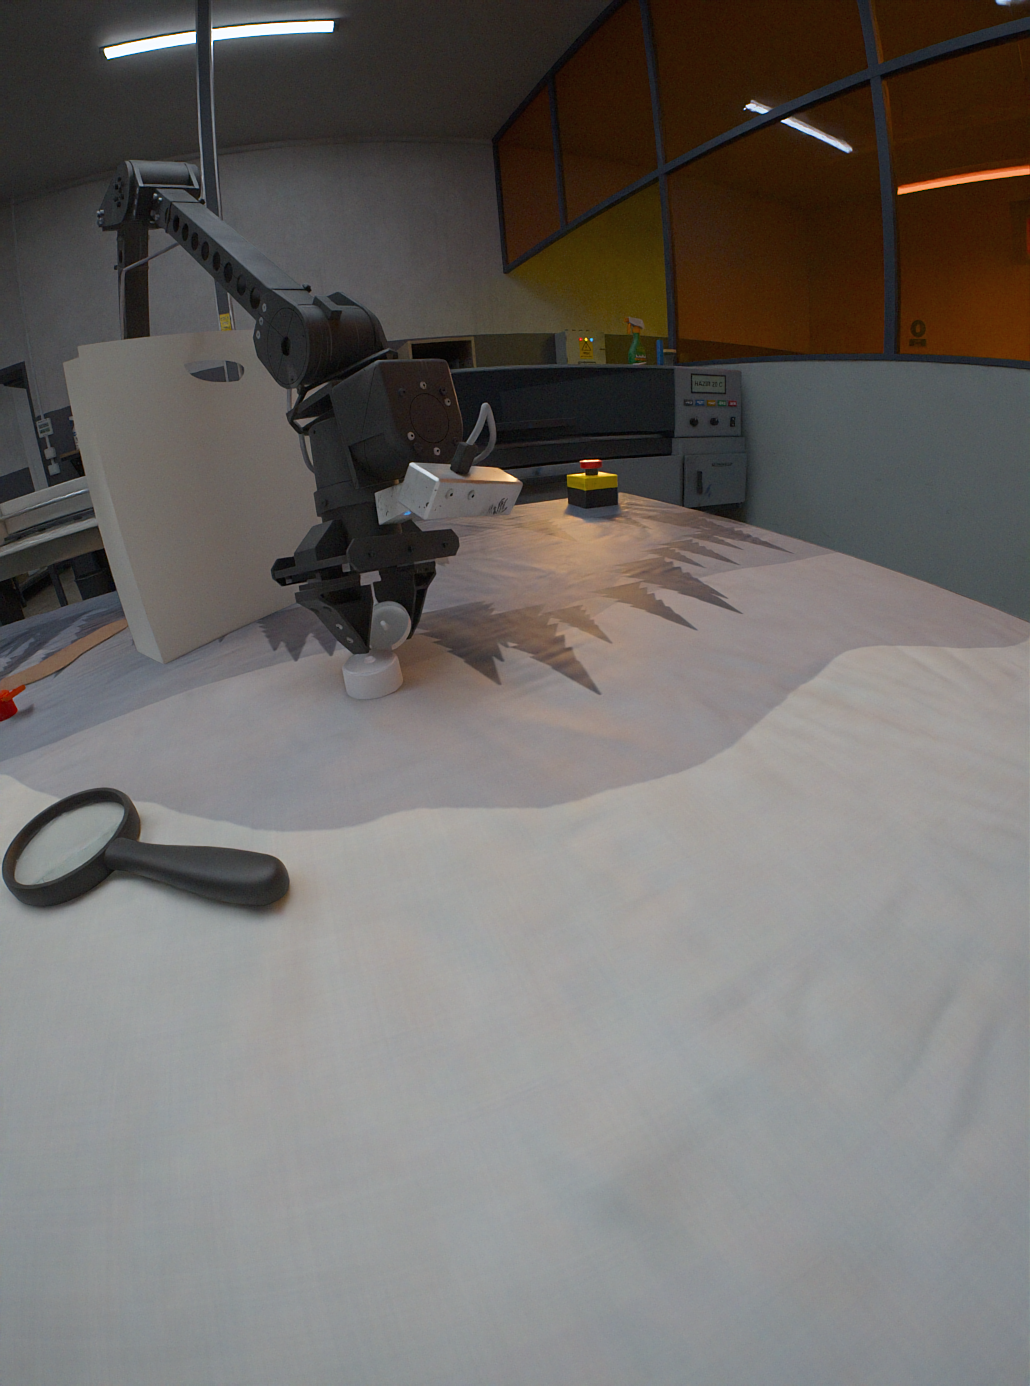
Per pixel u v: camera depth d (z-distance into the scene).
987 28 0.486
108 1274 0.076
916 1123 0.104
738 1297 0.078
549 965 0.177
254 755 0.309
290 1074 0.141
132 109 1.656
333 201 2.862
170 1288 0.077
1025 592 1.097
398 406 0.286
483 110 2.539
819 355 1.502
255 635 0.493
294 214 2.815
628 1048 0.146
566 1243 0.097
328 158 2.692
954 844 0.194
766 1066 0.133
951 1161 0.091
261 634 0.494
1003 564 1.142
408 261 3.253
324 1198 0.107
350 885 0.216
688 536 0.694
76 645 0.534
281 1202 0.105
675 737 0.293
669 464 1.777
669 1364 0.066
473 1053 0.149
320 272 3.079
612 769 0.273
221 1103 0.130
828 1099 0.119
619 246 3.691
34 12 0.723
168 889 0.213
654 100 1.608
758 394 1.826
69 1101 0.120
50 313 2.451
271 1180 0.110
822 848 0.208
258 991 0.169
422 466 0.283
